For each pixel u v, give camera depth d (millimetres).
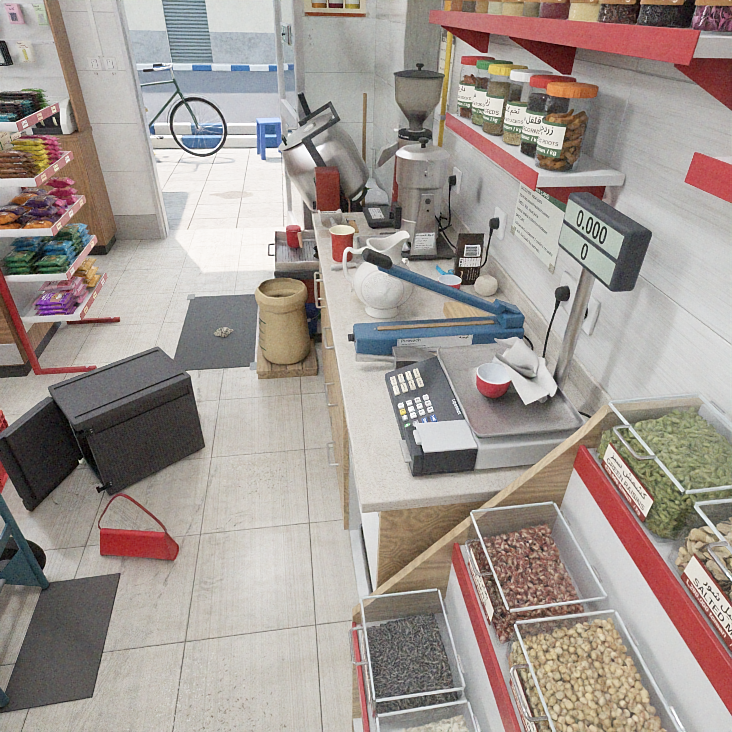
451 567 1044
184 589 1777
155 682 1535
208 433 2414
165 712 1471
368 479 1025
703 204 871
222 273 3811
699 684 656
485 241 1863
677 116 916
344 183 2652
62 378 2732
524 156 1165
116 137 3857
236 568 1848
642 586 758
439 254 1893
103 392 2002
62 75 3587
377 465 1057
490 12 1277
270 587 1791
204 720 1458
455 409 1100
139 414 2027
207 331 3142
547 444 1025
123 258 3988
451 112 2148
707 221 865
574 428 1020
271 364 2879
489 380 1127
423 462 1004
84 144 3648
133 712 1470
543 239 1427
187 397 2142
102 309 3343
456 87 2066
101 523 1992
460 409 1097
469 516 993
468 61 1439
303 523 2015
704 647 640
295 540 1948
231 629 1670
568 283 1294
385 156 2060
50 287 2682
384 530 1046
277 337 2652
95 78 3634
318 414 2542
